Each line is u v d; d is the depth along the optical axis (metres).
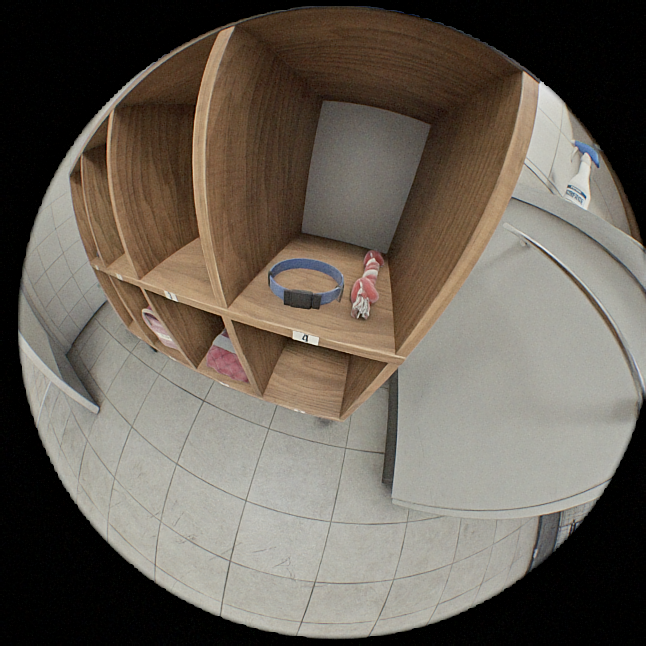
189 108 0.108
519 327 0.230
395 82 0.092
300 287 0.283
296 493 0.451
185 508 0.274
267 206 0.235
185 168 0.213
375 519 0.406
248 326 0.305
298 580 0.175
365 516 0.414
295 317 0.239
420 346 0.634
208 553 0.166
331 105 0.205
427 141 0.222
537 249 0.156
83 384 0.314
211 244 0.155
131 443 0.333
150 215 0.193
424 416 0.463
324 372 0.584
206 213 0.130
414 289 0.214
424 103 0.125
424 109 0.145
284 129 0.166
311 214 0.407
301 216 0.401
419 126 0.209
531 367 0.183
